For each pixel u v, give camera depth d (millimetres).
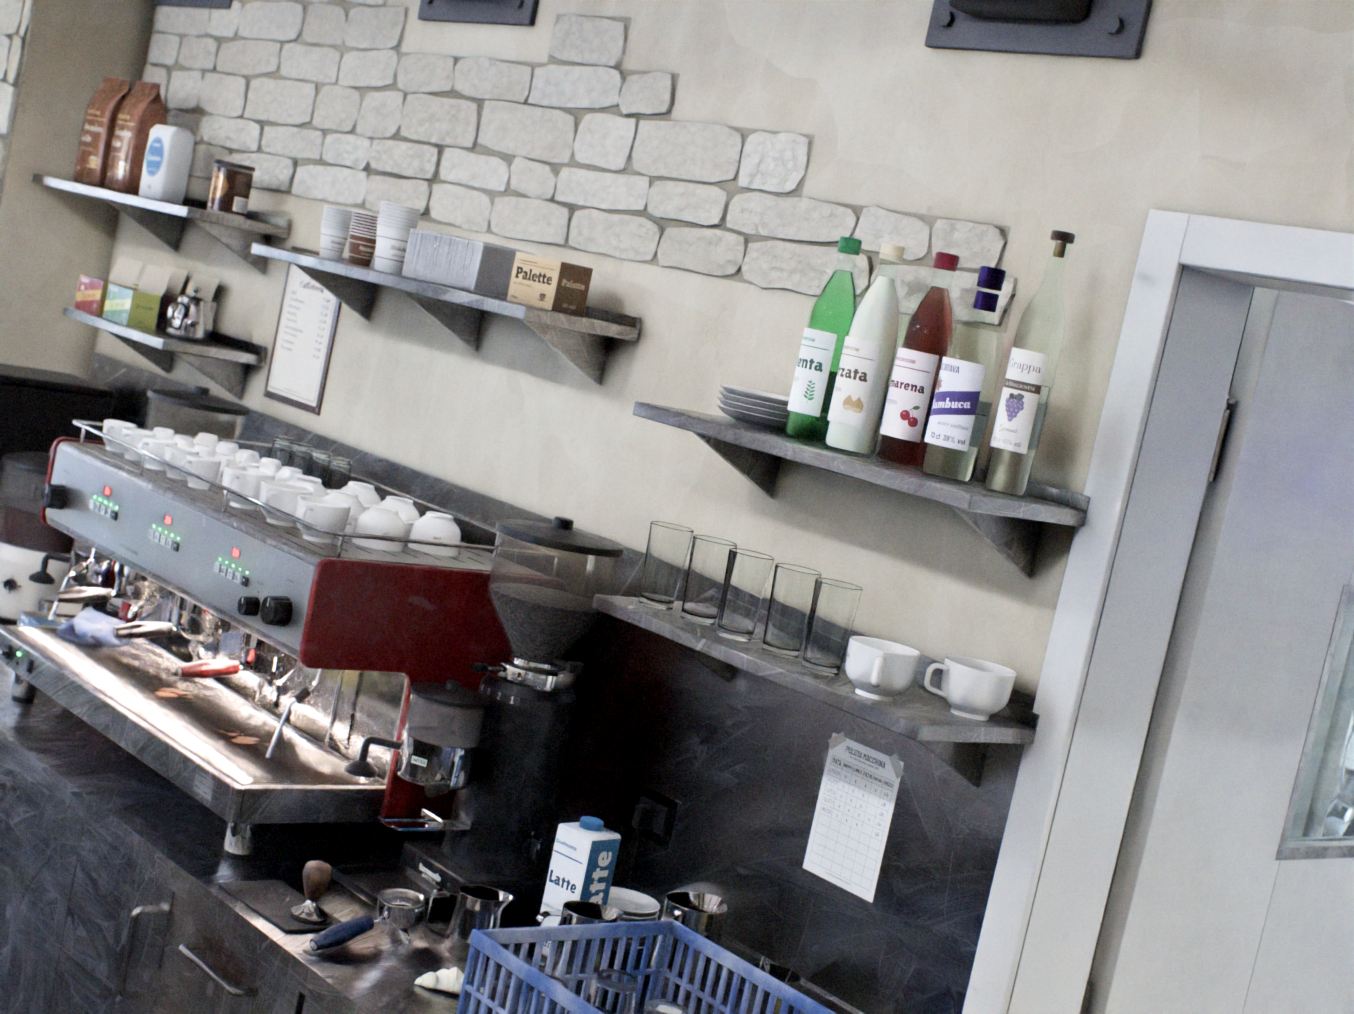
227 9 4660
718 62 3355
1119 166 2716
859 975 2923
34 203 4874
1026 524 2731
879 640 2748
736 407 3010
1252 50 2575
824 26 3172
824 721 3021
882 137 3055
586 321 3364
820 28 3178
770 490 3151
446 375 3872
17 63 4786
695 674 3246
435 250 3602
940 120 2968
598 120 3569
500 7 3822
